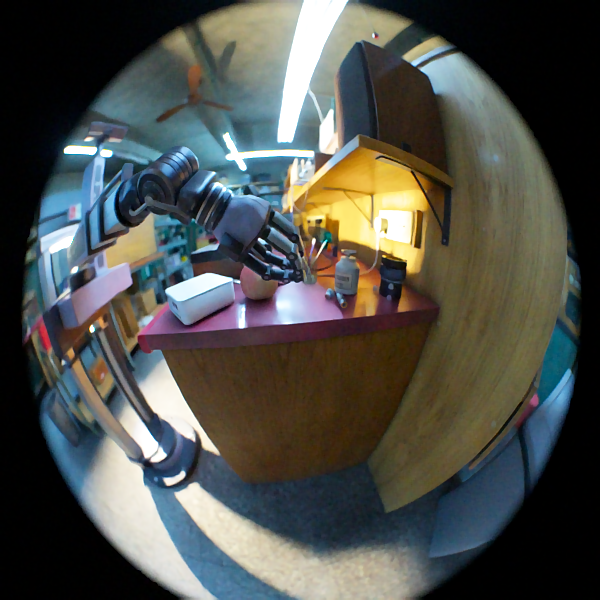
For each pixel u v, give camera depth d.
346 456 0.617
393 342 0.373
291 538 0.400
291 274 0.285
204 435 0.833
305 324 0.301
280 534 0.415
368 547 0.315
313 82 1.248
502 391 0.153
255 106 1.766
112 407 0.732
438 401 0.343
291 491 0.616
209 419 0.383
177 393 1.069
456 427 0.262
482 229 0.195
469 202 0.209
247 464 0.523
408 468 0.408
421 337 0.391
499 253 0.165
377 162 0.251
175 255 2.758
